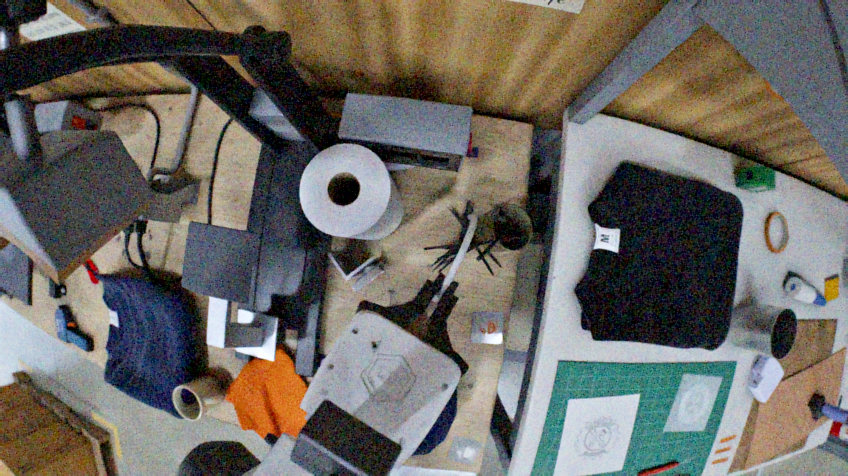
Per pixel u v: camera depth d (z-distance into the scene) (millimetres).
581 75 497
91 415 1393
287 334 668
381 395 242
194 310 670
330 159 455
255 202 654
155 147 685
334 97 745
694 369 539
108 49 130
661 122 581
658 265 528
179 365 595
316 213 451
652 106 531
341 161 455
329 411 138
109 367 614
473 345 666
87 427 1316
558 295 553
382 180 453
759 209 561
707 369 539
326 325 669
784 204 561
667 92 470
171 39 178
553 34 409
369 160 455
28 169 120
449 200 683
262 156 659
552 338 549
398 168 668
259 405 629
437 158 506
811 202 562
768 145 512
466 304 671
